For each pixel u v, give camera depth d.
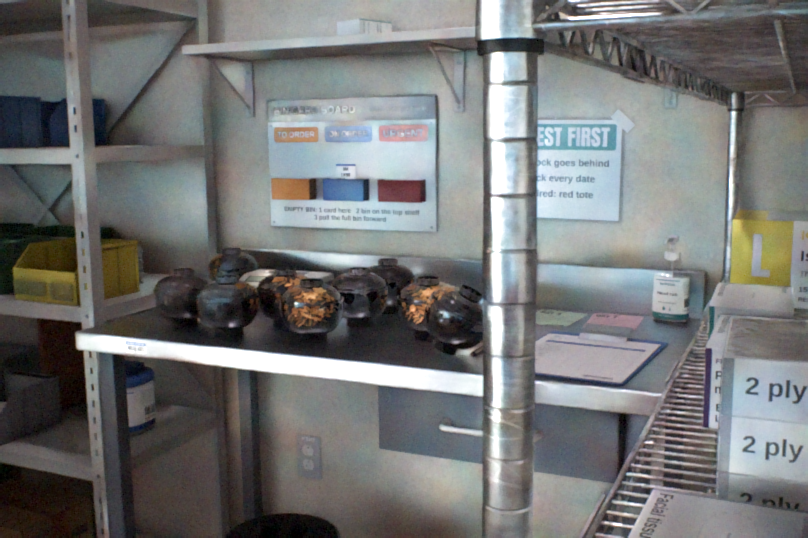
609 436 1.394
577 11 0.541
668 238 1.766
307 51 2.016
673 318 1.789
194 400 2.476
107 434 1.860
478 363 1.525
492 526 0.432
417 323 1.663
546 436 1.437
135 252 2.129
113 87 2.438
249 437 2.318
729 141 1.753
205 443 2.481
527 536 0.433
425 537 2.232
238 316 1.710
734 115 1.739
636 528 0.580
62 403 2.426
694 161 1.840
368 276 1.805
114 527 1.891
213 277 2.136
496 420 0.423
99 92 2.461
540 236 1.999
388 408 1.550
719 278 1.853
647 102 1.862
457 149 2.051
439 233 2.100
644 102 1.865
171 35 2.334
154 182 2.425
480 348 1.593
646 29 0.650
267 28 2.212
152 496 2.592
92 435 1.988
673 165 1.859
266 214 2.291
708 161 1.829
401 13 2.060
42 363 2.360
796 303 1.508
